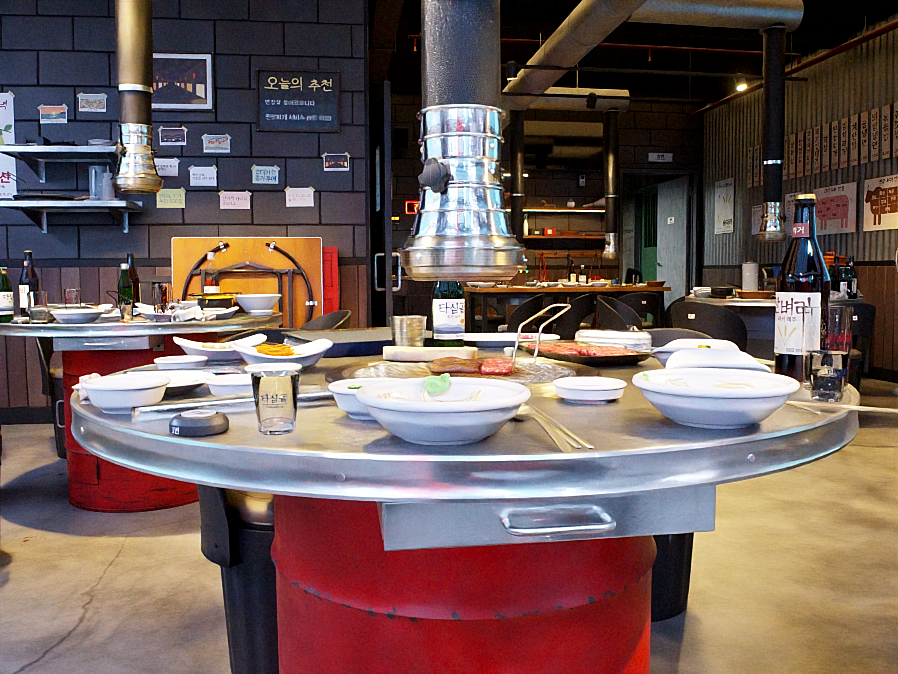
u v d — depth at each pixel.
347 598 0.939
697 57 7.050
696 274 9.050
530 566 0.909
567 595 0.930
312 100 4.486
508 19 5.870
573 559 0.931
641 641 1.050
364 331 1.650
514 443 0.693
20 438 3.991
